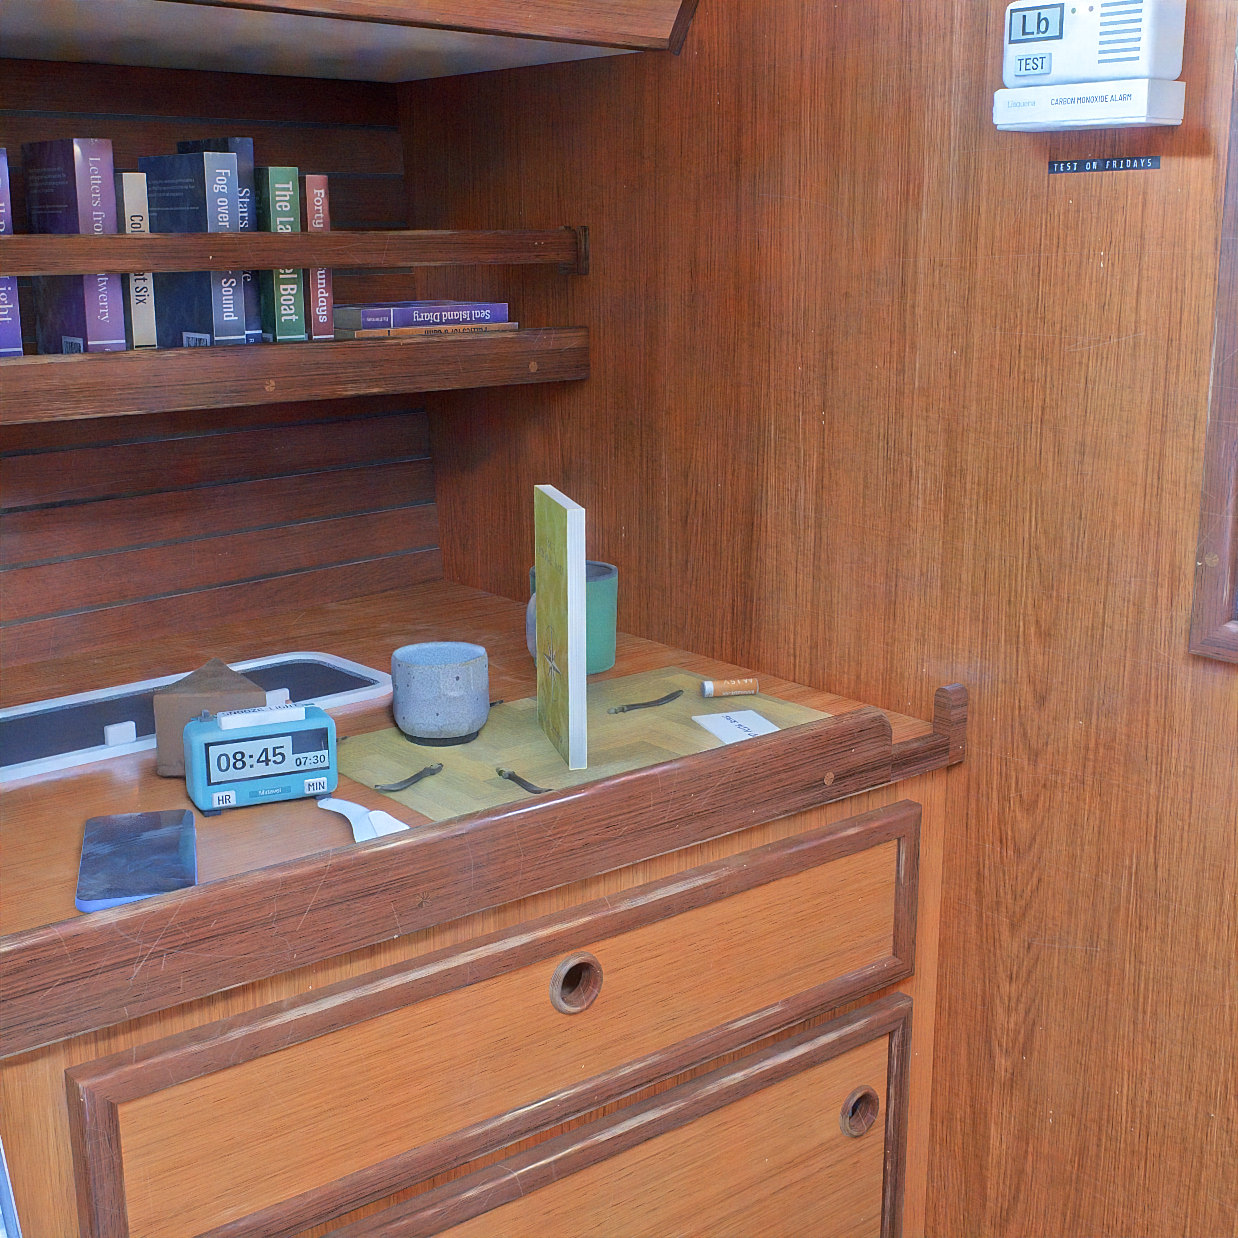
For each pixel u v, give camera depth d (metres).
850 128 1.347
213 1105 0.967
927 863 1.376
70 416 1.335
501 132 1.716
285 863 0.972
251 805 1.185
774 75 1.404
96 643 1.624
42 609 1.583
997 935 1.354
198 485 1.704
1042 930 1.317
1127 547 1.202
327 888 0.983
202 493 1.702
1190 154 1.116
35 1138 0.913
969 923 1.376
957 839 1.373
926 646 1.368
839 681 1.453
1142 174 1.147
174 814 1.141
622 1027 1.167
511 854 1.068
